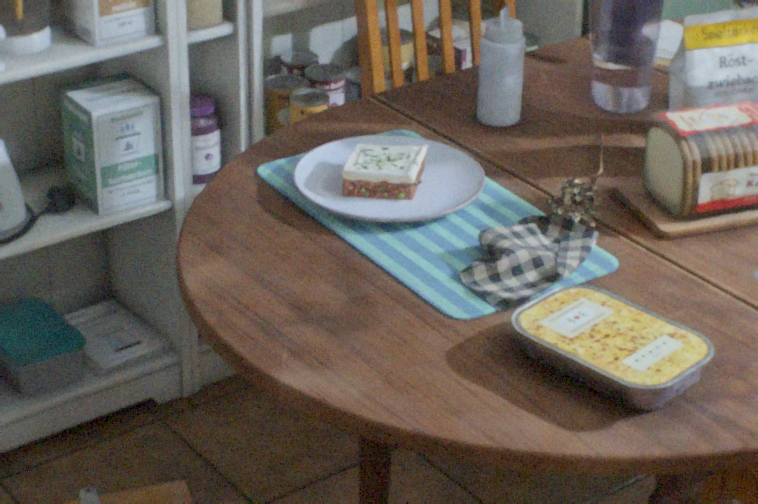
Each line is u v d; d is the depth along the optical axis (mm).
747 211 2235
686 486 1995
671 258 2145
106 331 3186
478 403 1841
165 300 3125
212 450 3031
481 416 1818
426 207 2235
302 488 2940
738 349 1951
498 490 2942
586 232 2166
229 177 2326
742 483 2291
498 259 2088
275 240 2165
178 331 3116
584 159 2401
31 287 3199
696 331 1904
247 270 2094
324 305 2021
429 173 2328
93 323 3210
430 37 3392
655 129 2216
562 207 2191
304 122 2495
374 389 1861
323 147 2361
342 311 2010
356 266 2109
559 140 2457
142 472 2969
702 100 2300
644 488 2956
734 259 2145
